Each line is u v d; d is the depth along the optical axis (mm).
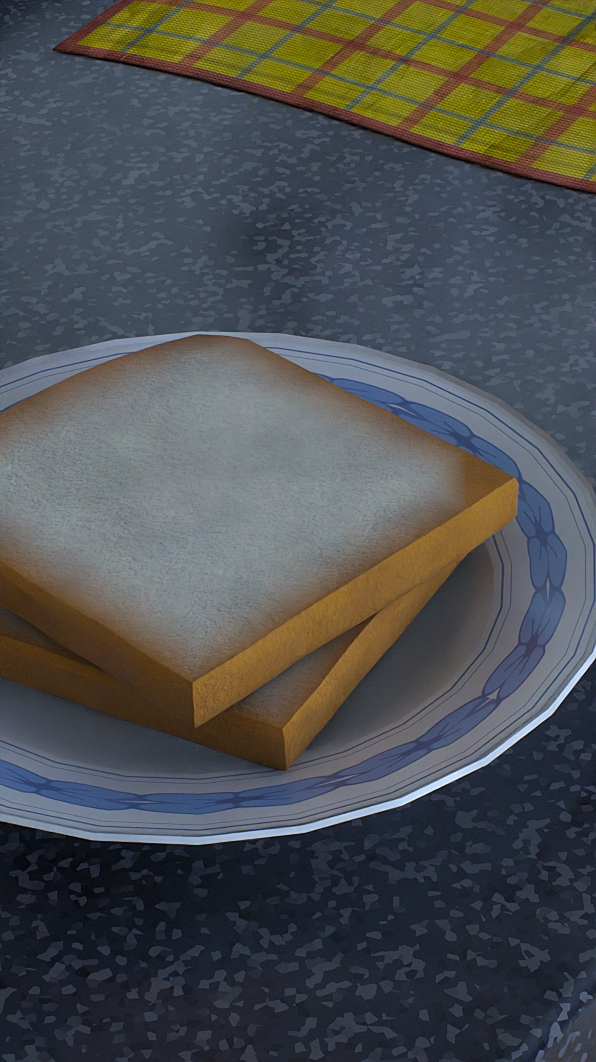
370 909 504
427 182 725
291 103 763
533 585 559
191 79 777
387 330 666
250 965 492
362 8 811
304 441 564
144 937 499
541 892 506
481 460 558
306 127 752
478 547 574
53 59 790
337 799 504
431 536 538
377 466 556
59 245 702
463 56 784
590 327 665
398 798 502
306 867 513
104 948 497
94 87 775
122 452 563
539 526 574
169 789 511
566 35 794
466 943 496
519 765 535
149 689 511
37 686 536
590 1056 498
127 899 507
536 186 723
